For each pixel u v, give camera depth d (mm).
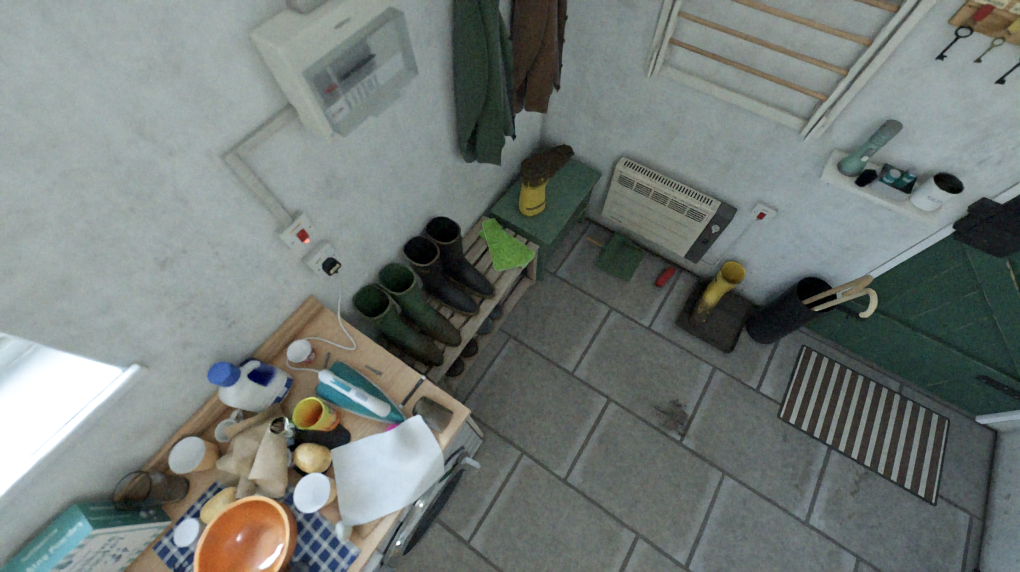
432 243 1590
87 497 970
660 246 2376
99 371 887
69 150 634
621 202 2113
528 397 2086
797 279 1979
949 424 2018
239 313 1077
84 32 584
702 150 1729
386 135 1207
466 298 1792
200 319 986
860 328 2020
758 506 1867
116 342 844
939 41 1075
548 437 2001
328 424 1110
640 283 2372
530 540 1811
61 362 896
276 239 1058
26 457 811
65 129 618
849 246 1684
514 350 2196
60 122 610
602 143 2018
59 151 625
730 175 1745
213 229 898
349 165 1143
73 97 608
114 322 820
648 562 1774
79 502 959
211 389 1129
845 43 1188
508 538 1815
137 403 956
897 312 1825
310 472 1064
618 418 2039
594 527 1832
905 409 2048
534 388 2106
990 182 1246
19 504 843
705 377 2129
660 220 2051
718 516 1850
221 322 1043
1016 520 1728
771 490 1895
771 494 1888
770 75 1323
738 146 1623
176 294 902
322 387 1143
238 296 1047
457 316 1832
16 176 599
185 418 1102
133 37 630
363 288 1486
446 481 1357
